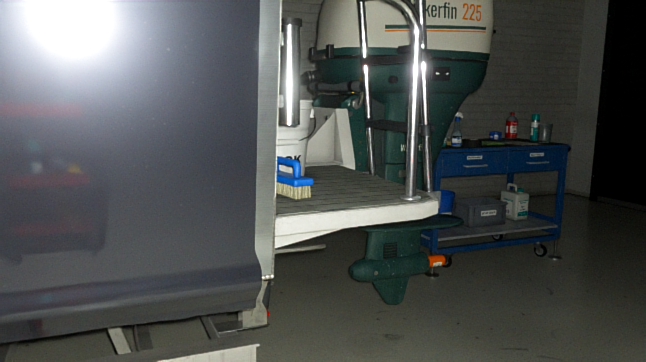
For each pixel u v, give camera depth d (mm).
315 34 5322
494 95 6290
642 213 5881
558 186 4169
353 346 2746
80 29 1016
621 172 6197
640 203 6007
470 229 4033
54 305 1125
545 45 6463
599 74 6469
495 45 6180
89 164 1086
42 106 1024
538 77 6500
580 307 3280
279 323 3006
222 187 1214
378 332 2909
